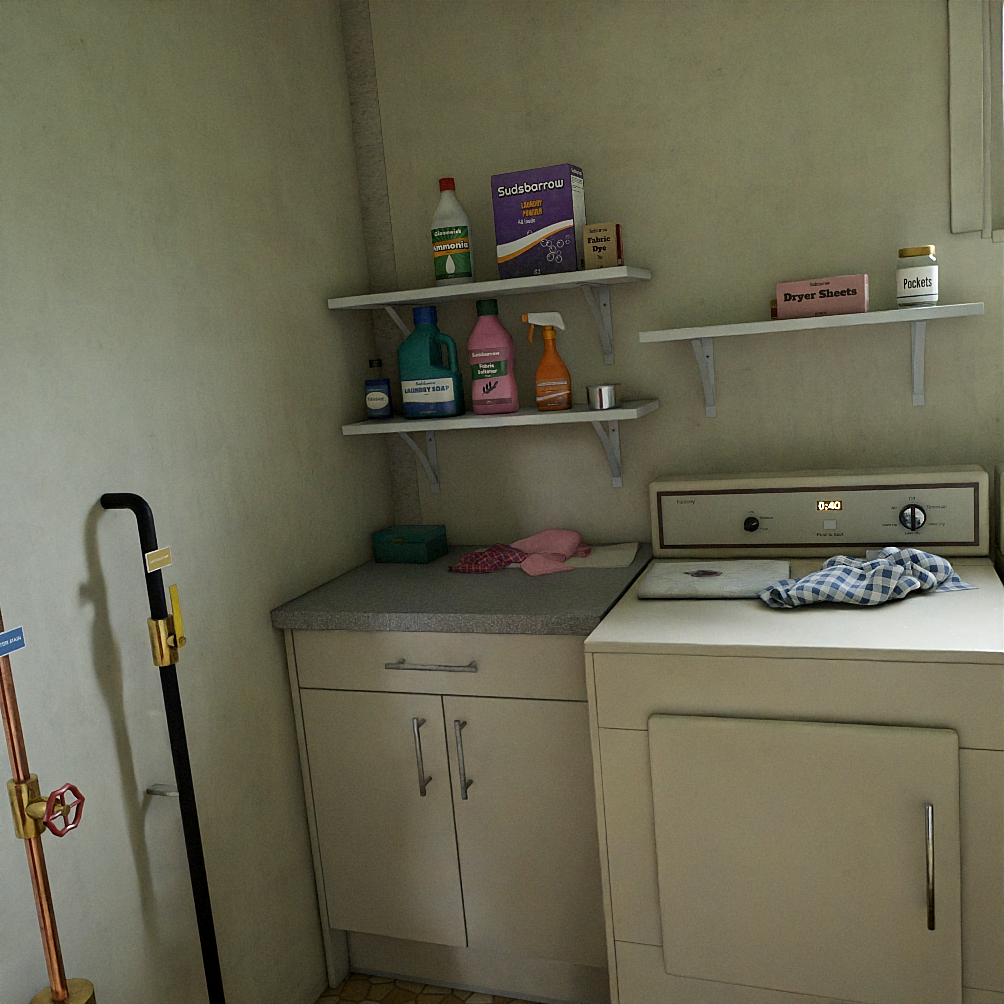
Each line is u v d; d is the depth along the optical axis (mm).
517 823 1996
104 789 1616
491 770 1994
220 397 1932
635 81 2211
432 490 2568
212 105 1932
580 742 1915
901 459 2166
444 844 2066
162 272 1781
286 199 2171
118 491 1663
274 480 2100
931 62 2007
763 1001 1662
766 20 2097
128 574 1681
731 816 1587
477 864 2047
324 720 2113
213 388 1912
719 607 1779
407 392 2335
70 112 1584
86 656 1586
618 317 2322
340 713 2095
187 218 1851
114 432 1658
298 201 2217
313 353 2261
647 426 2346
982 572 1856
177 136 1830
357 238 2472
